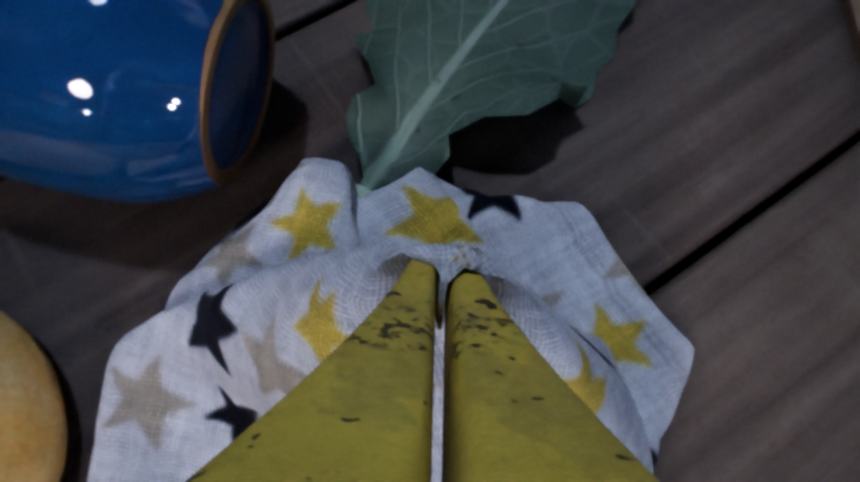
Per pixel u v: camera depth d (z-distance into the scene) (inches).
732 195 9.06
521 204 8.46
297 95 9.43
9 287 8.19
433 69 9.14
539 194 8.95
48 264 8.32
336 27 9.92
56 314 8.08
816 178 9.23
